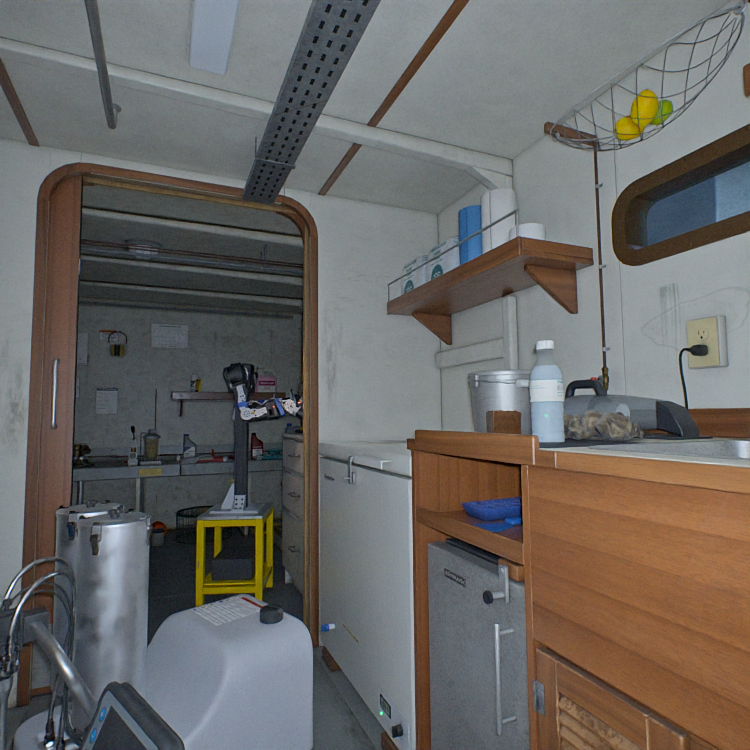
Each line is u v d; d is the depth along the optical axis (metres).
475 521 1.191
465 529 1.073
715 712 0.587
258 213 2.426
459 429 2.238
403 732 1.333
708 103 1.237
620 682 0.708
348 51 1.239
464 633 1.103
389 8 1.209
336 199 2.247
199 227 2.519
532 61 1.396
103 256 3.047
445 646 1.175
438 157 1.799
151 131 1.720
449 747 1.150
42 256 1.775
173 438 4.258
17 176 1.766
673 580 0.639
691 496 0.619
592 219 1.566
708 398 1.223
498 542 0.968
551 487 0.840
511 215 1.640
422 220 2.419
